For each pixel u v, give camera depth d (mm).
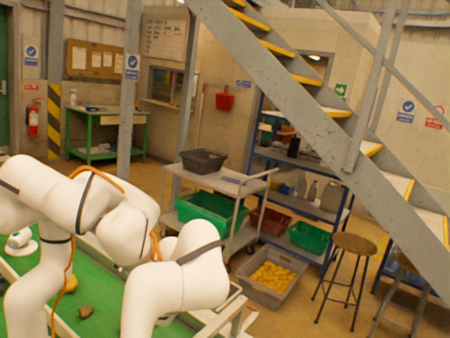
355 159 1699
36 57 4074
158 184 4503
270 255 2878
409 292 2824
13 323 644
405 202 1625
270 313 2317
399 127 4053
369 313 2469
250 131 4410
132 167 5059
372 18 3439
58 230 723
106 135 5350
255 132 3000
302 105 1859
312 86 2523
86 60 4659
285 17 3883
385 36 1518
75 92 4684
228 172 3003
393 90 4023
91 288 1086
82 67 4642
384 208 1690
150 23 5149
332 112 1970
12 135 4200
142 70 5446
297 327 2218
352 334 2217
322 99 2494
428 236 1583
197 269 524
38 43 4043
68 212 536
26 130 4261
